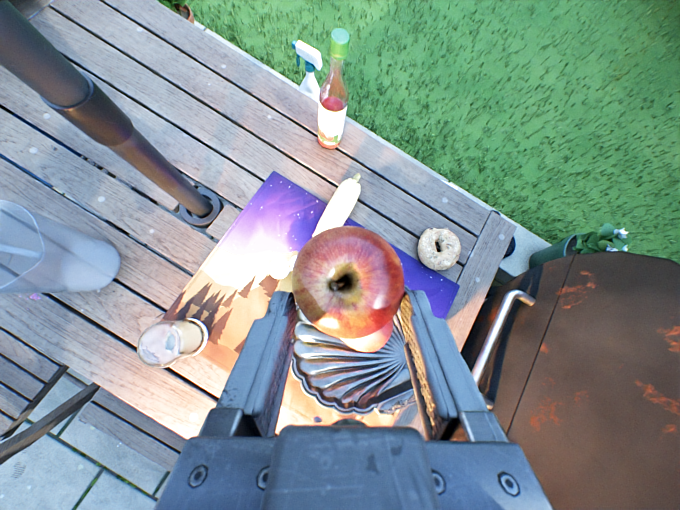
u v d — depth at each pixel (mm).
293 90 533
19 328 395
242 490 58
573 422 310
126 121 253
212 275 444
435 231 487
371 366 430
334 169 511
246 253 458
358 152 525
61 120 462
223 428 77
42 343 395
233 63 527
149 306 424
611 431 274
